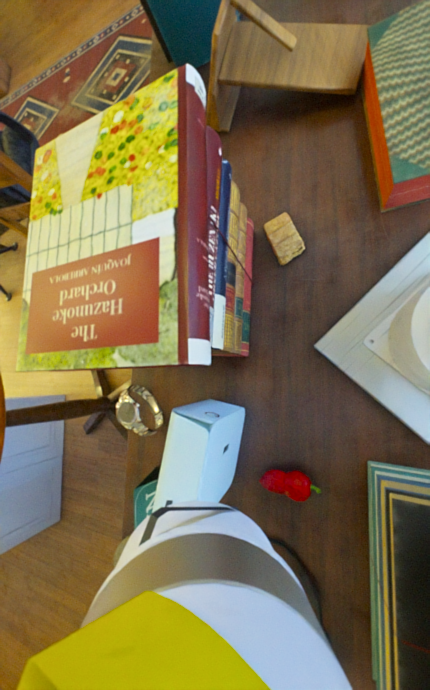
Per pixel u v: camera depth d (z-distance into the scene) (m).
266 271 0.362
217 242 0.236
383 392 0.278
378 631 0.247
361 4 0.356
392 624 0.197
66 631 1.345
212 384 0.374
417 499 0.205
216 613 0.050
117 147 0.211
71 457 1.487
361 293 0.310
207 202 0.201
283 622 0.053
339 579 0.283
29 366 0.222
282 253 0.339
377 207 0.315
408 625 0.185
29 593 1.485
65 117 1.944
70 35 2.073
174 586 0.058
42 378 1.679
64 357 0.205
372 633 0.265
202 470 0.226
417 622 0.183
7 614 1.536
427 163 0.254
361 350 0.291
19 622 1.488
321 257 0.334
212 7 0.387
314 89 0.335
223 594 0.055
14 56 2.430
